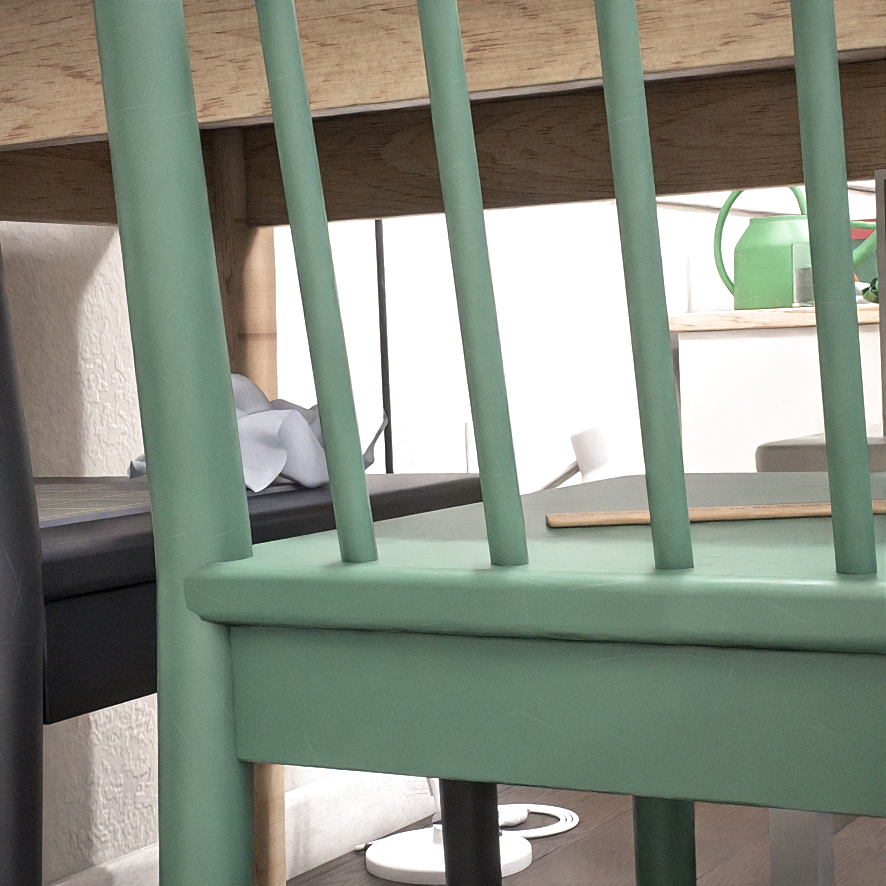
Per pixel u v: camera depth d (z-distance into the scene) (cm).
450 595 65.7
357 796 213.8
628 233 61.4
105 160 160.3
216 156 172.8
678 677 62.7
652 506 63.2
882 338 134.7
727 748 62.0
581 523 78.8
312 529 96.3
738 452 284.9
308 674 70.0
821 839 132.2
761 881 194.1
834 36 57.4
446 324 234.4
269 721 71.0
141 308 70.5
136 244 70.1
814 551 66.8
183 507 71.2
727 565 63.8
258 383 175.6
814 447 129.1
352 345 216.3
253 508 95.7
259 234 175.7
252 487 103.3
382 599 67.1
